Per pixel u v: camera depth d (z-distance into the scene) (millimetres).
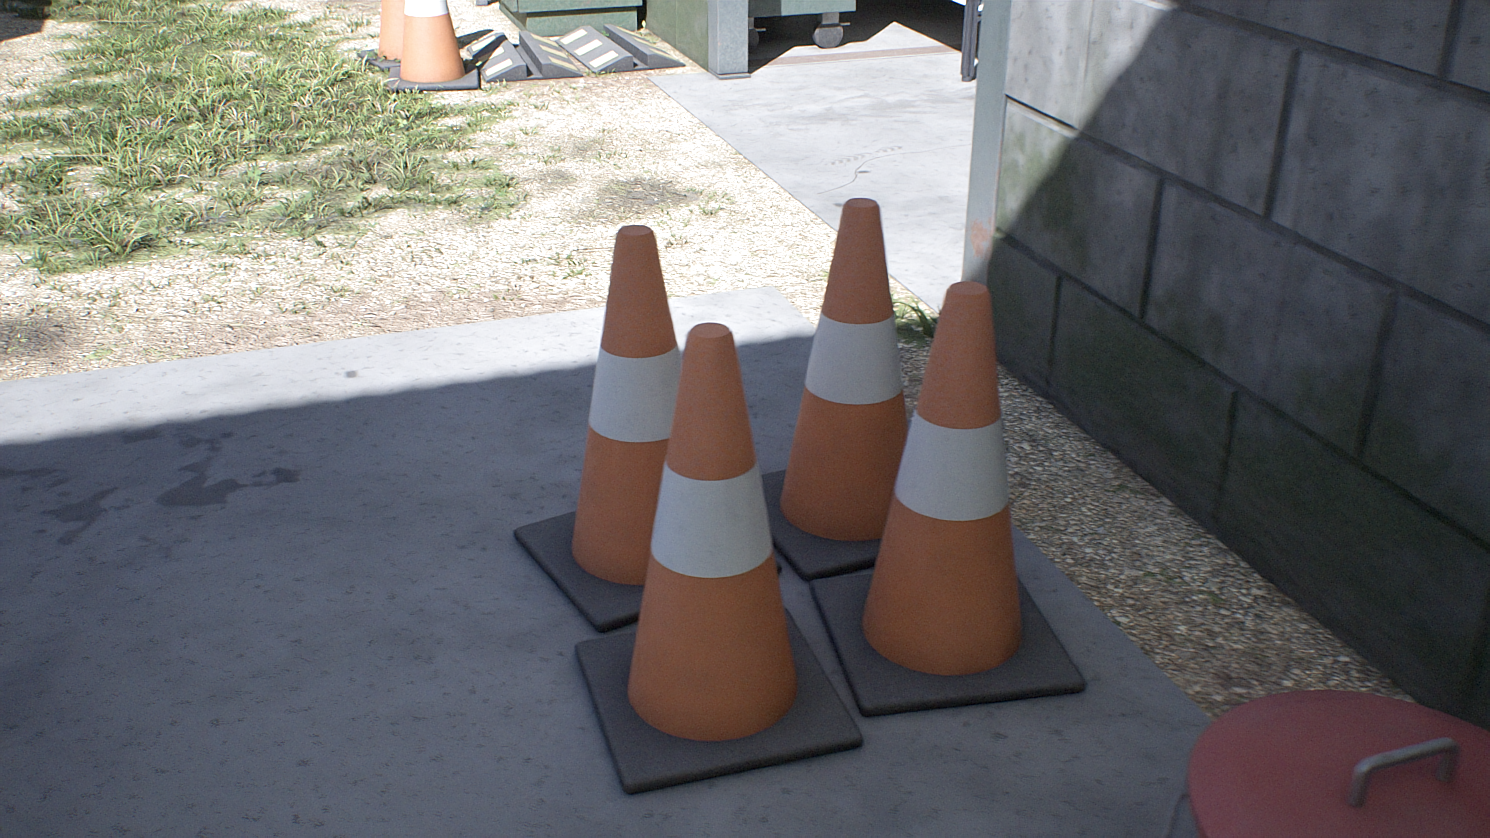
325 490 2068
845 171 3513
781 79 4376
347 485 2082
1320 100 1657
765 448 2192
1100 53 2066
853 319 1828
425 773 1522
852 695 1645
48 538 1946
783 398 2351
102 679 1666
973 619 1634
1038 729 1592
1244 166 1800
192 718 1602
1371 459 1661
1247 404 1863
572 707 1623
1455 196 1489
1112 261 2114
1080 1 2095
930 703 1613
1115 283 2115
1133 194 2038
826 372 1863
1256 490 1871
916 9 5400
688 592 1498
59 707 1619
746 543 1491
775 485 2051
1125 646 1734
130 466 2131
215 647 1723
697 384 1431
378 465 2137
